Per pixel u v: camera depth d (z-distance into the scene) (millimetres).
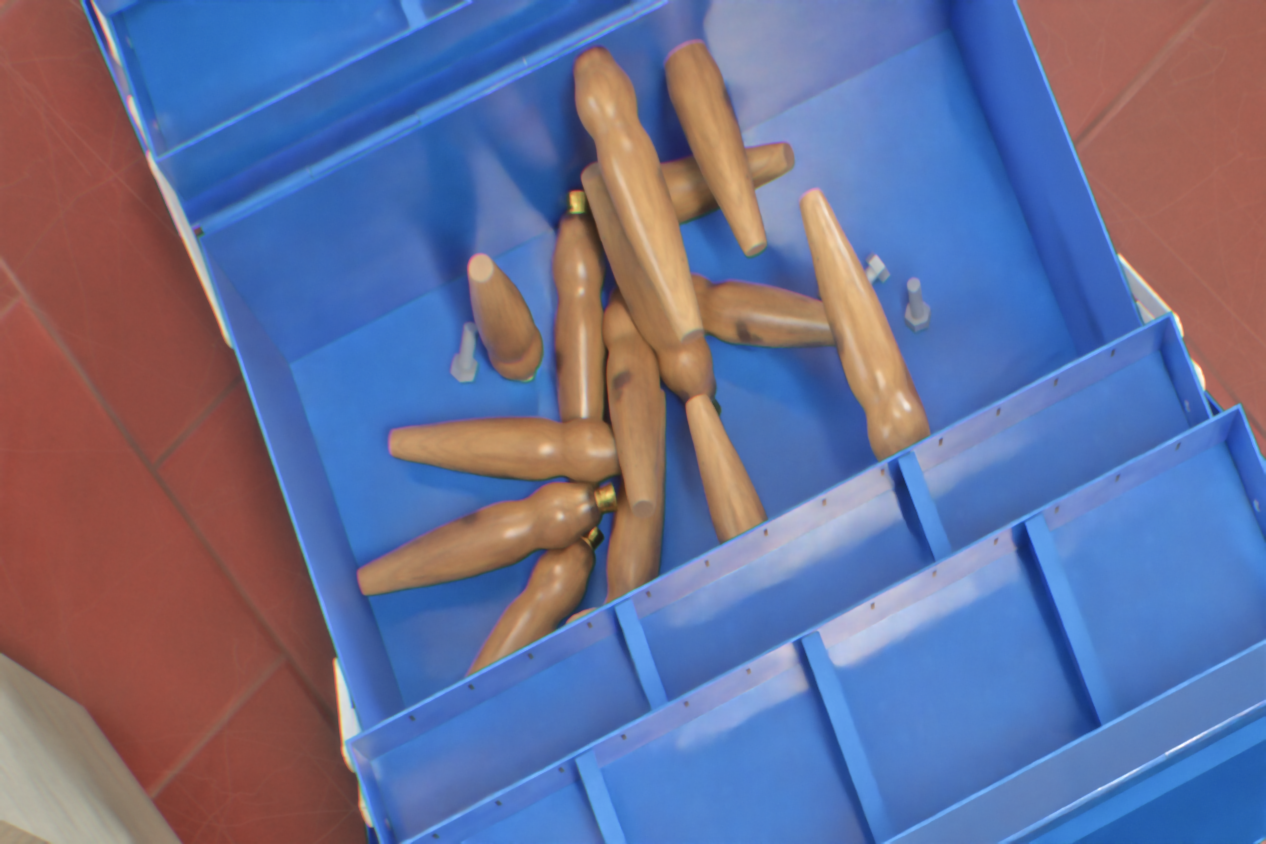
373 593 1112
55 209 1161
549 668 966
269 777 1127
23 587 1137
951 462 979
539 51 1014
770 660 892
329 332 1142
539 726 963
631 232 1012
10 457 1145
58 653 1133
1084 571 925
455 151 1046
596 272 1128
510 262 1159
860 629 918
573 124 1077
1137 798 1029
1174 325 949
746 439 1149
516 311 1068
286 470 1017
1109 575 925
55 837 871
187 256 1159
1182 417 983
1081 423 982
